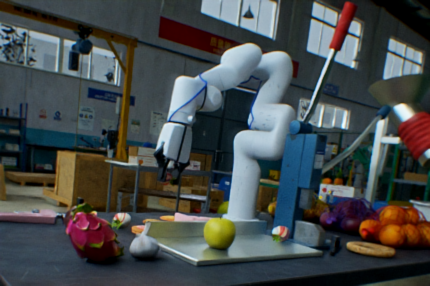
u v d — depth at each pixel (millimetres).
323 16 17651
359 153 5553
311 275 862
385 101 1814
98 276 696
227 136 16028
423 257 1195
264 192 8987
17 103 11207
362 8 18858
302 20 16807
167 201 7925
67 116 12017
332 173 16130
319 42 17784
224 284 728
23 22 10975
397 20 20556
